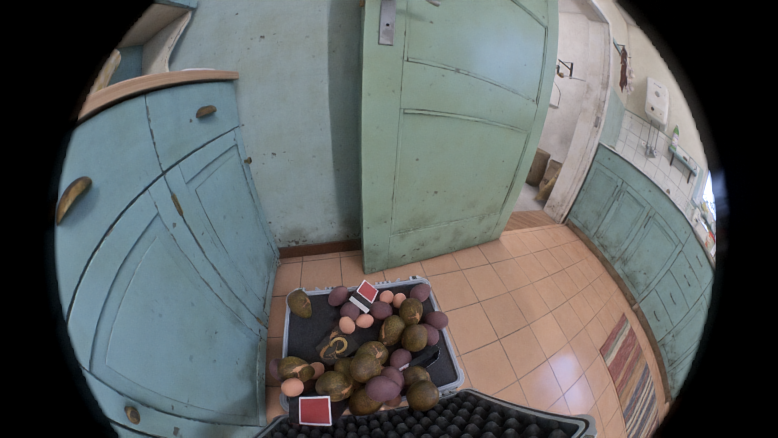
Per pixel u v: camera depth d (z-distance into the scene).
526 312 0.765
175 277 0.224
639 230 0.602
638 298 0.578
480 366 0.599
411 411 0.362
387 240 0.806
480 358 0.624
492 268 0.977
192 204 0.288
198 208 0.316
